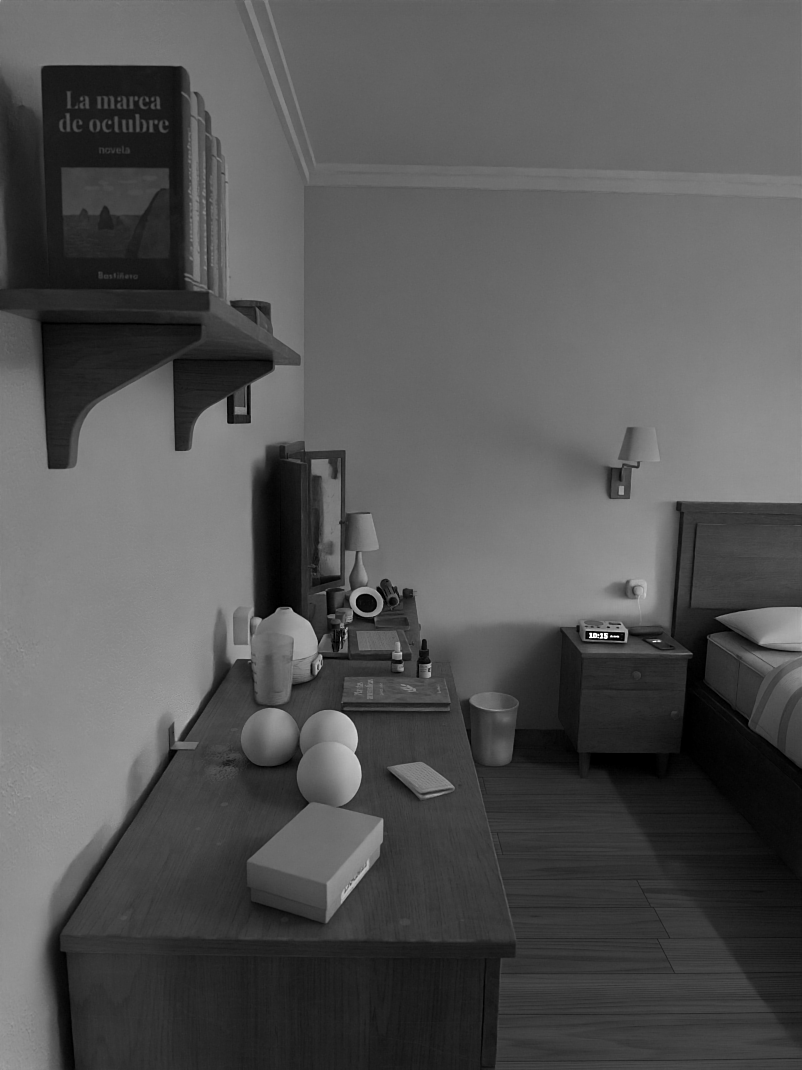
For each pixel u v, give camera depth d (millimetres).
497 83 2310
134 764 1135
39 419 811
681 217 3171
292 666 1541
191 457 1440
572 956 2110
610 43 2045
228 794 1161
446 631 3439
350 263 3188
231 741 1352
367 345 3241
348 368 3255
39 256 802
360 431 3297
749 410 3298
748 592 3364
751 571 3350
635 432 3023
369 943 839
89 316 756
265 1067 879
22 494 776
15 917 767
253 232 2030
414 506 3349
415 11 1904
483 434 3304
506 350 3249
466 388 3273
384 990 864
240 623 1848
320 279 3197
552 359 3257
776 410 3299
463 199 3152
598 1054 1774
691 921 2265
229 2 1677
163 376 1253
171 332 812
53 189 723
